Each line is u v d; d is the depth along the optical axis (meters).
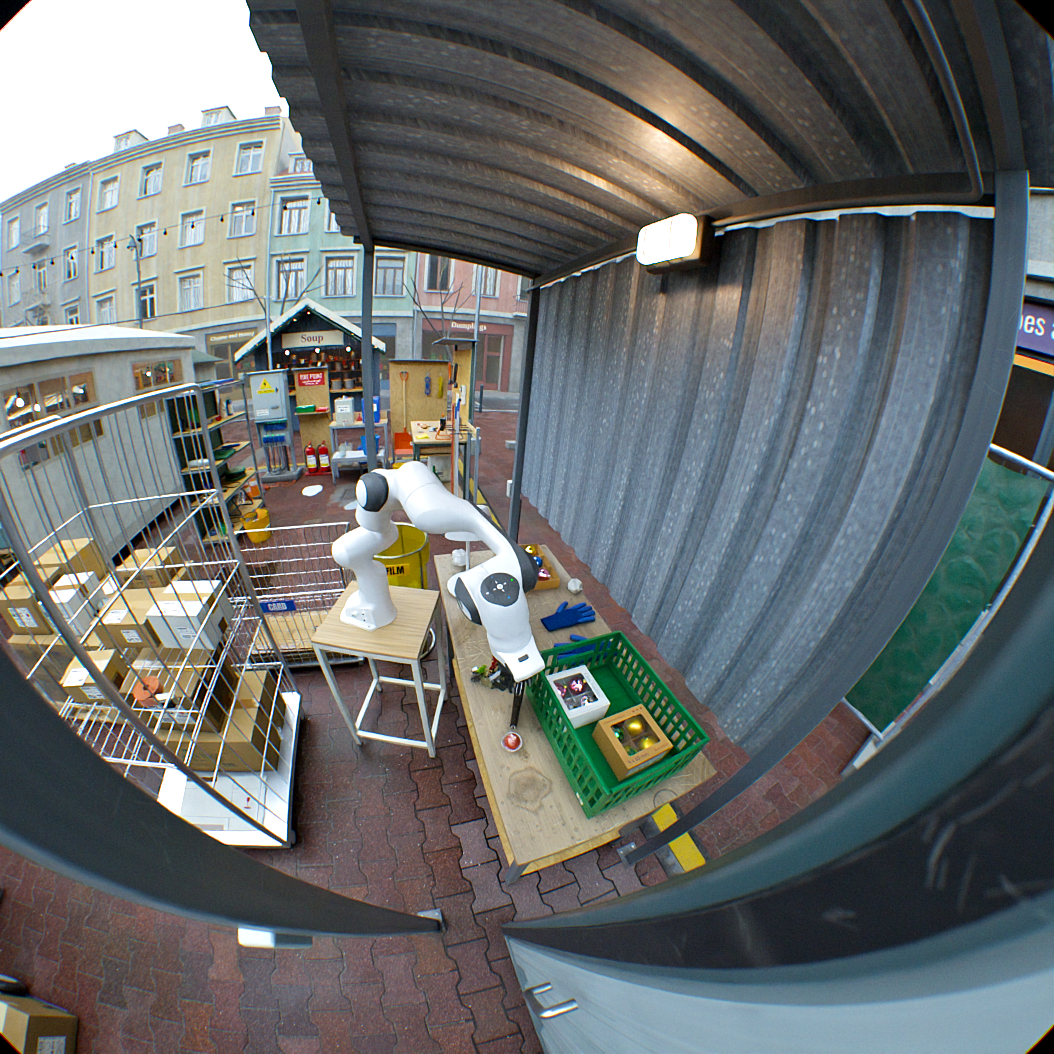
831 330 0.424
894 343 0.330
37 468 1.138
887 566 0.399
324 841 0.998
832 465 0.486
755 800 1.246
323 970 0.533
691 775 0.711
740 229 0.529
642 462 1.038
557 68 0.277
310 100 0.322
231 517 3.132
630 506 1.119
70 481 1.525
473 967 0.661
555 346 1.517
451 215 0.966
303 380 4.172
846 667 0.427
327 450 4.648
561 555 3.302
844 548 0.470
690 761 0.748
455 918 0.827
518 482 2.104
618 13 0.147
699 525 0.838
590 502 1.340
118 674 0.631
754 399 0.622
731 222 0.497
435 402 5.015
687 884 0.085
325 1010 0.399
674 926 0.081
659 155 0.455
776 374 0.559
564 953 0.205
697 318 0.734
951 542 0.955
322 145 0.489
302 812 1.082
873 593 0.424
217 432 2.996
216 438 2.982
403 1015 0.456
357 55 0.222
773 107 0.224
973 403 0.212
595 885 0.972
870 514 0.418
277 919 0.122
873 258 0.303
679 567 0.920
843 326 0.400
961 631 0.890
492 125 0.453
